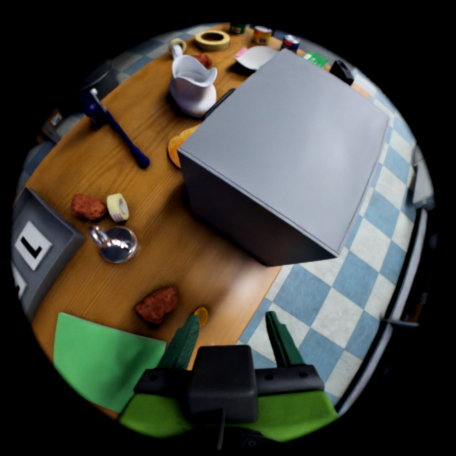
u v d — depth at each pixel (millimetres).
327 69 553
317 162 202
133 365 324
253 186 188
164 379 106
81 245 370
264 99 214
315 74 236
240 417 73
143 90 464
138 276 369
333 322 1145
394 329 1085
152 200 403
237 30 535
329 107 222
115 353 326
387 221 1334
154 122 444
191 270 380
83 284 355
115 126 410
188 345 170
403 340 1073
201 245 392
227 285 380
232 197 209
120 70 1430
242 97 212
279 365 141
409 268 1184
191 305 366
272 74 226
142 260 375
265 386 96
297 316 1136
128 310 354
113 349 327
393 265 1265
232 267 388
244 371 84
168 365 132
